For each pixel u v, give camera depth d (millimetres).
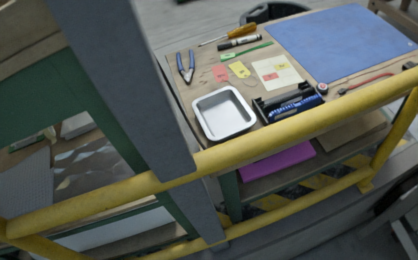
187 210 475
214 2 1887
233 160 382
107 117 331
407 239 732
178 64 702
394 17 1200
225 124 557
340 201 826
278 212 722
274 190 755
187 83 667
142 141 294
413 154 852
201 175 384
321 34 693
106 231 688
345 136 770
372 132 766
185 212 480
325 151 762
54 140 713
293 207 722
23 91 259
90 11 169
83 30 178
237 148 380
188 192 421
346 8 765
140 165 431
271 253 1021
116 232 695
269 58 667
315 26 723
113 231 692
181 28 1721
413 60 569
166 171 355
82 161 630
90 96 298
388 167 851
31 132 305
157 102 257
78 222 536
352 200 816
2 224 360
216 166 381
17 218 375
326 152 755
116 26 185
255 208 882
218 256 805
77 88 283
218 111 584
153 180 375
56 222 371
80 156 642
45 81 261
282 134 382
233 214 786
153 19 1901
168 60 747
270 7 1460
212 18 1729
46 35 224
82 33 180
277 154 779
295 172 751
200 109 593
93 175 597
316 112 388
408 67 536
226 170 515
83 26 176
